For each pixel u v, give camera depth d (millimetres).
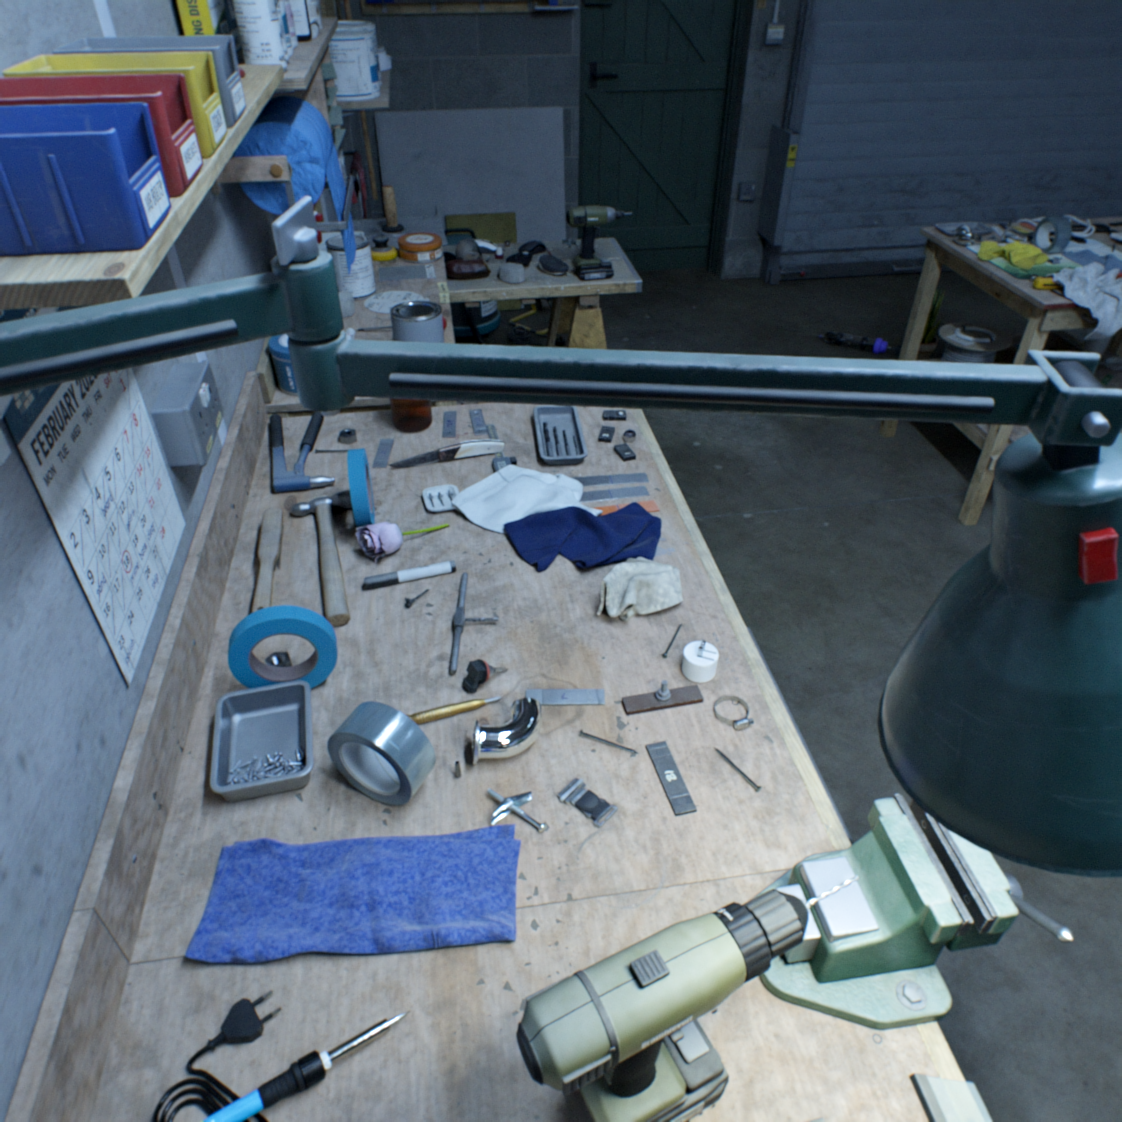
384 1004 760
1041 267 2584
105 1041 726
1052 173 4627
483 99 4045
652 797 936
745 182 4459
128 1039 736
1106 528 307
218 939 803
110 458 893
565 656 1112
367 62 2244
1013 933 1740
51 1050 639
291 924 816
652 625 1159
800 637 2443
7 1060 615
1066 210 4773
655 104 4334
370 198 4242
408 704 1045
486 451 1508
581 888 849
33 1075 623
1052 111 4437
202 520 1185
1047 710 337
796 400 302
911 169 4503
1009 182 4621
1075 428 294
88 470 836
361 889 843
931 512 2946
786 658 2375
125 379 957
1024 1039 1577
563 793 940
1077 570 319
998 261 2627
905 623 2491
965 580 373
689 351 4010
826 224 4609
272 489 1430
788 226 4584
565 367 309
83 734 782
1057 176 4642
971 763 364
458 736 1005
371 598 1205
